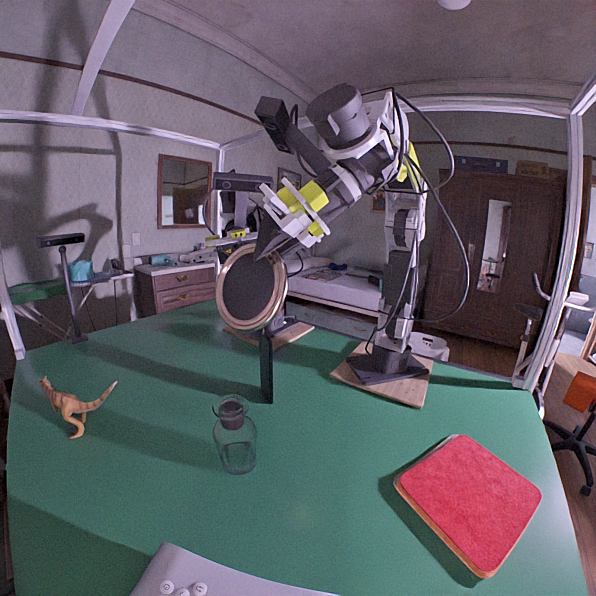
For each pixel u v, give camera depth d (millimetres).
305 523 237
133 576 131
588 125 1325
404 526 222
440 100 458
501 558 139
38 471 202
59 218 1267
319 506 263
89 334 682
